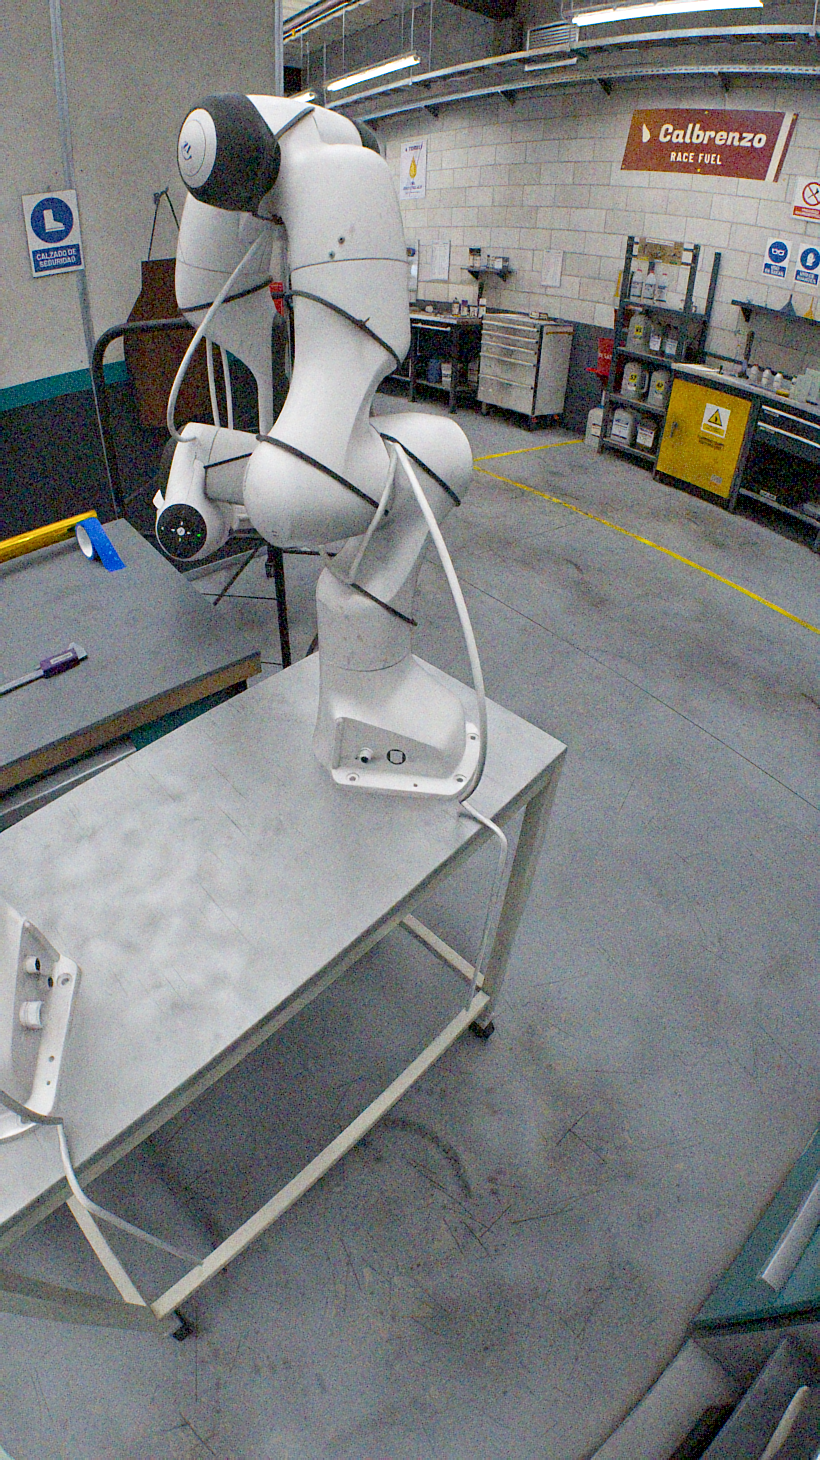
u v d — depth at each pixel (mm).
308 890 638
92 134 1608
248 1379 823
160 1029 515
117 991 539
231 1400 792
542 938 1553
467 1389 823
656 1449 664
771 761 2076
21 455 2127
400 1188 1104
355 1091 1256
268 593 2862
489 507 3779
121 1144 454
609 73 3372
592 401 5220
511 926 1050
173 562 2853
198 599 1046
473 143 4771
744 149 3118
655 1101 1225
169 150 1805
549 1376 833
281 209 450
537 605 2839
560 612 2800
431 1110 1228
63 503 2349
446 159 5090
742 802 1921
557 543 3401
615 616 2800
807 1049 1284
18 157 1507
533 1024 1377
